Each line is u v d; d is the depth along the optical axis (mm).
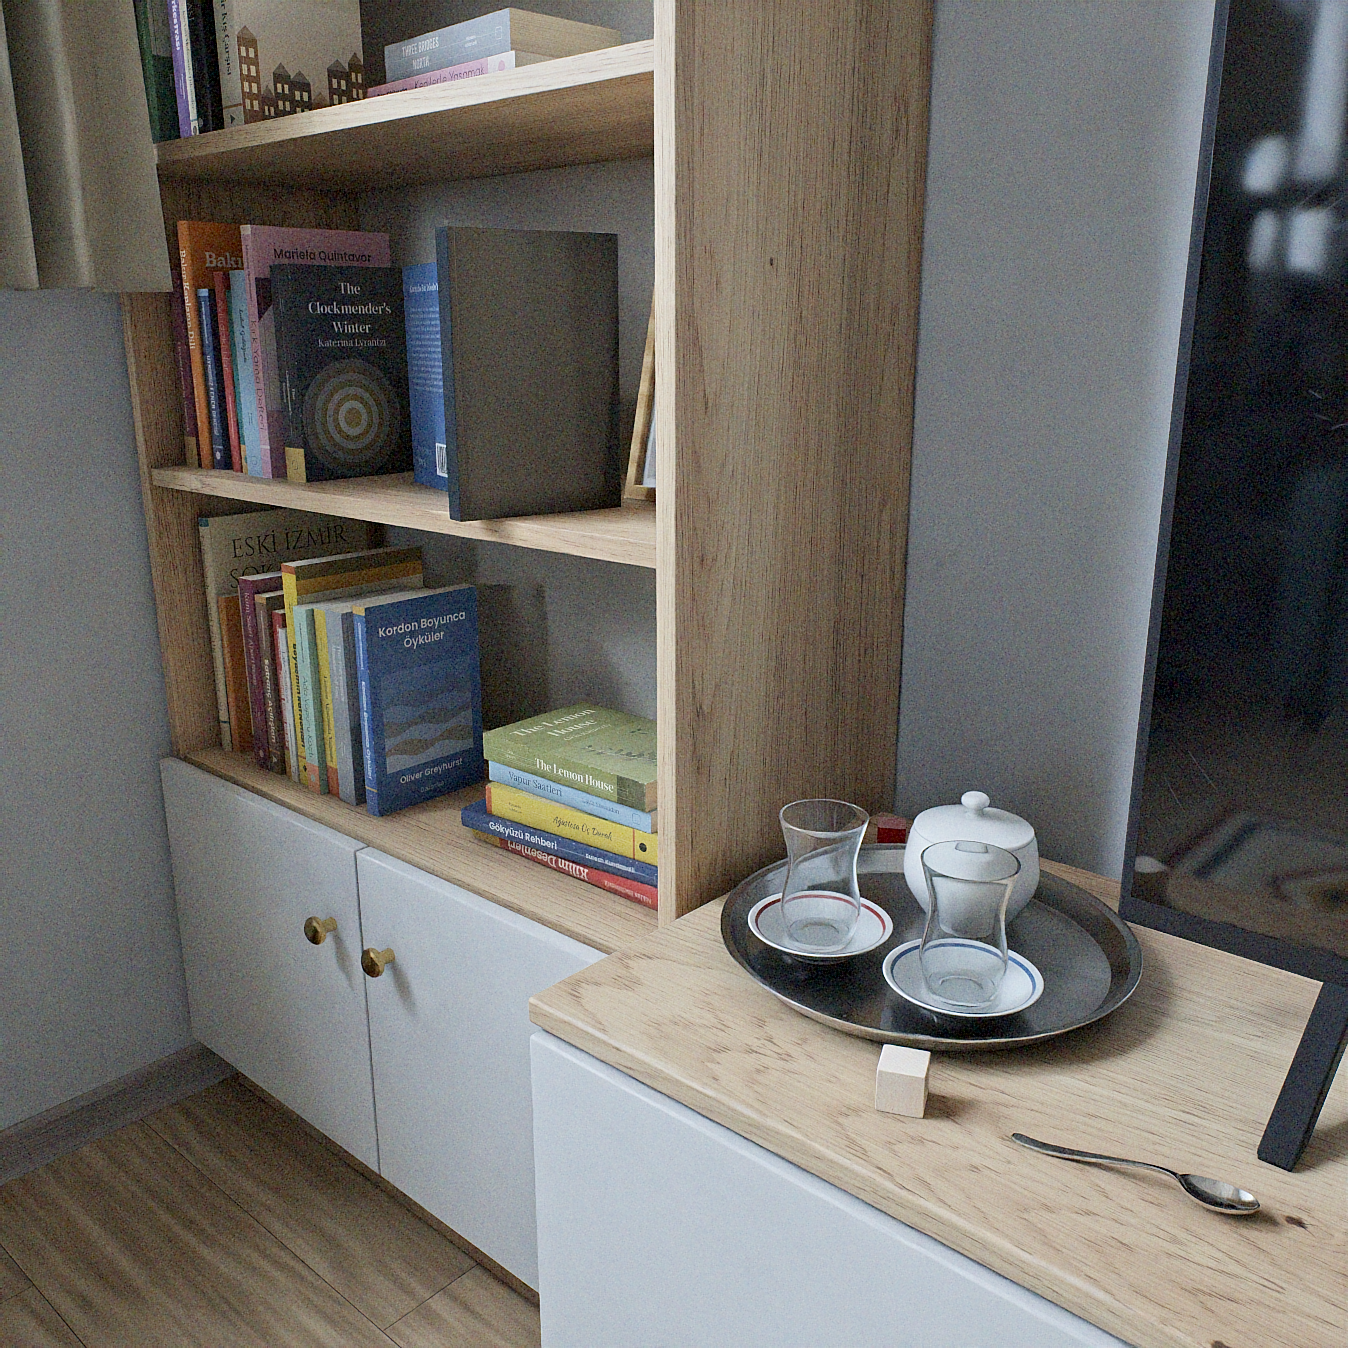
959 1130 633
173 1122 1445
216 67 1144
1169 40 824
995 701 1013
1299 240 594
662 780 866
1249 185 604
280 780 1298
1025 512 961
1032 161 902
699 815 885
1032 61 887
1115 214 870
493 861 1099
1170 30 822
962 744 1042
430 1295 1185
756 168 805
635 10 1100
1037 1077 677
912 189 945
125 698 1357
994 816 835
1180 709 680
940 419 994
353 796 1226
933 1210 578
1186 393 644
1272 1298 523
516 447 932
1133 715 936
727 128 777
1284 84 585
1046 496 947
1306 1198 583
